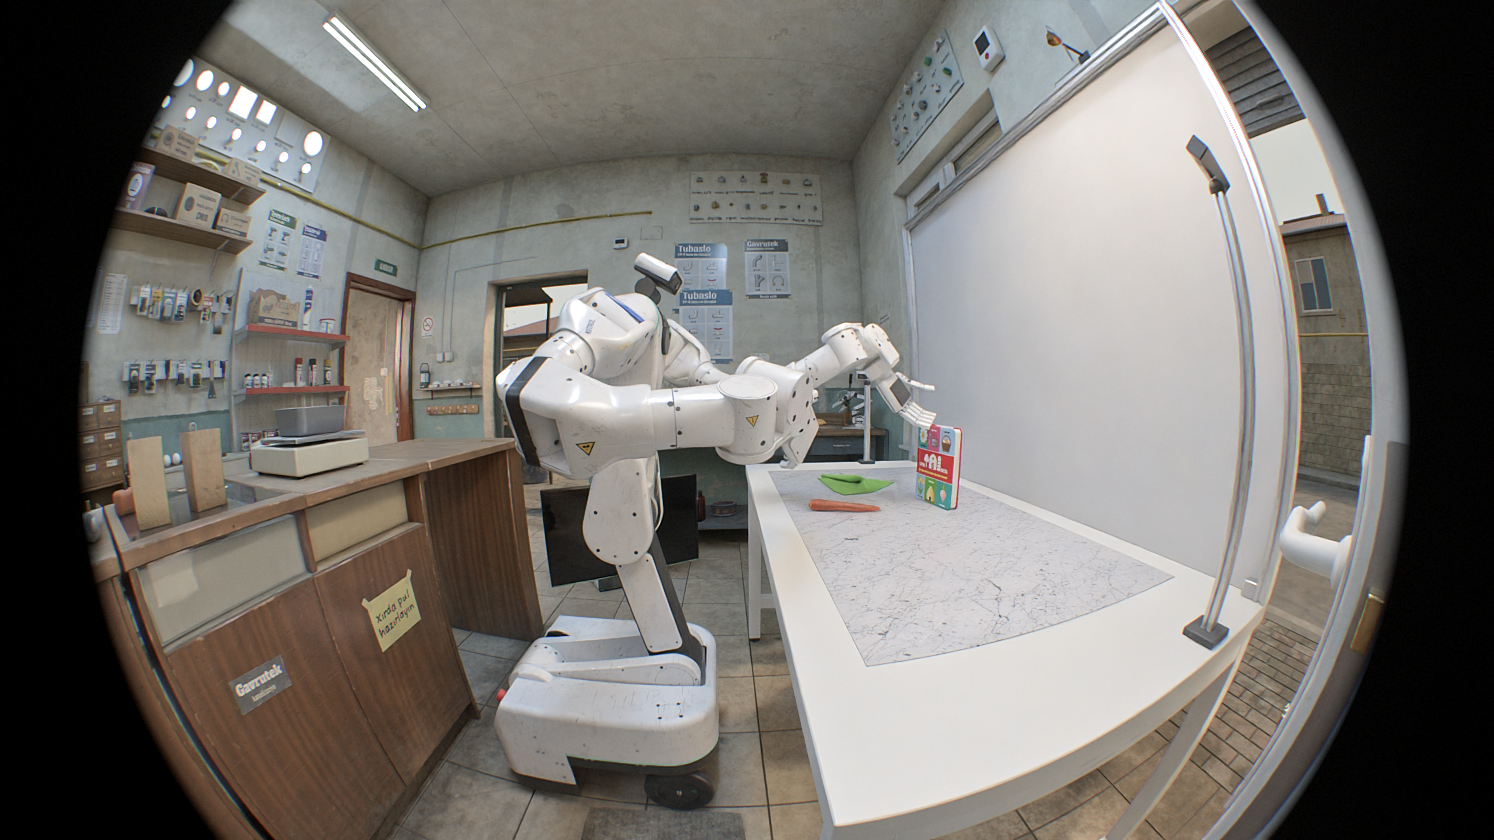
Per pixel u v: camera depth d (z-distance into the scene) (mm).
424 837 497
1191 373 453
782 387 584
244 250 1078
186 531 201
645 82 2171
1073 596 467
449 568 1608
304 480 638
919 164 2066
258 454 609
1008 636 411
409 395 3251
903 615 505
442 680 934
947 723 292
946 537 794
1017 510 932
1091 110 534
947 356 1481
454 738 931
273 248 1347
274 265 1399
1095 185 614
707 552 2965
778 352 3405
